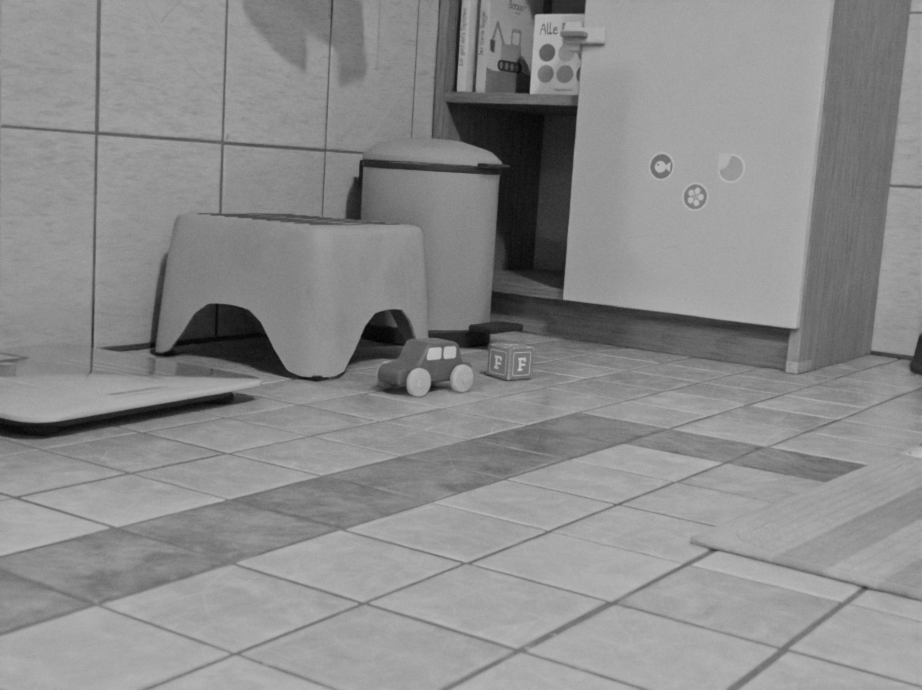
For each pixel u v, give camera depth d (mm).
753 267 1726
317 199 1825
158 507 896
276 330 1449
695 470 1116
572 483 1040
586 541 878
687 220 1773
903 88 1932
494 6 1974
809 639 717
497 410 1333
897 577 827
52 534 820
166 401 1174
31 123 1418
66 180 1466
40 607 691
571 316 1943
